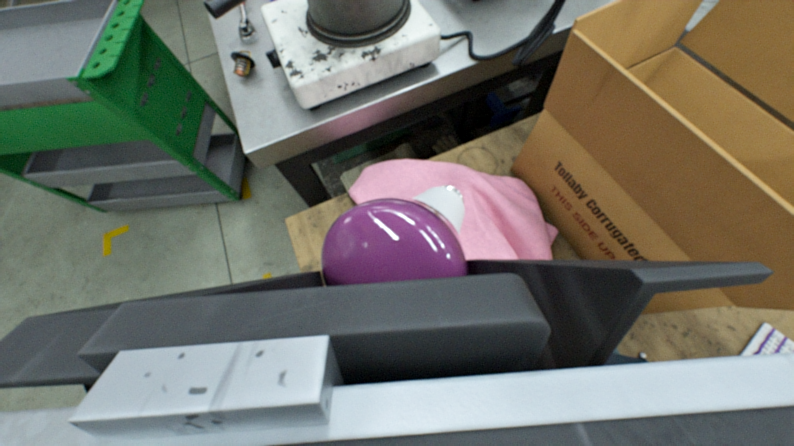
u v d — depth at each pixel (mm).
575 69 277
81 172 1090
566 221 414
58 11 880
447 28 492
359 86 429
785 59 305
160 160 1182
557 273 60
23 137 901
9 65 846
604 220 349
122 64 826
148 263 1357
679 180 239
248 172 1512
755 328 371
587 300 51
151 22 2103
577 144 336
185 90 1082
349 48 402
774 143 332
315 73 389
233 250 1346
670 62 388
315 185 585
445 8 513
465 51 468
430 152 1299
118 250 1397
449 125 1348
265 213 1408
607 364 256
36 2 2343
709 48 351
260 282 77
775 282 211
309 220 484
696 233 250
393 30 403
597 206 350
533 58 502
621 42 327
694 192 232
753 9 311
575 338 56
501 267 91
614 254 359
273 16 445
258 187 1470
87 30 882
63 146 950
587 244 396
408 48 407
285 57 406
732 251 229
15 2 1969
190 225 1417
